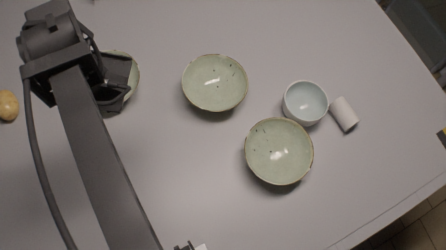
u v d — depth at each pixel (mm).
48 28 313
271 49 947
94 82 346
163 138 813
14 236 684
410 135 873
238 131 837
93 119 274
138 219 230
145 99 851
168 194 760
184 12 977
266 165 789
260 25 979
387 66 962
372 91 920
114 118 823
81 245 694
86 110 279
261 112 863
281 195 780
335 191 794
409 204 796
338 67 942
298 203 775
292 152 804
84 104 283
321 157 827
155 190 761
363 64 956
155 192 759
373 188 804
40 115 809
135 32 934
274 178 765
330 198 786
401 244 1466
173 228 730
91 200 236
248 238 734
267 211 762
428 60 1862
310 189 791
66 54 303
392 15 1999
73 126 271
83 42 313
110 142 267
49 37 318
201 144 815
